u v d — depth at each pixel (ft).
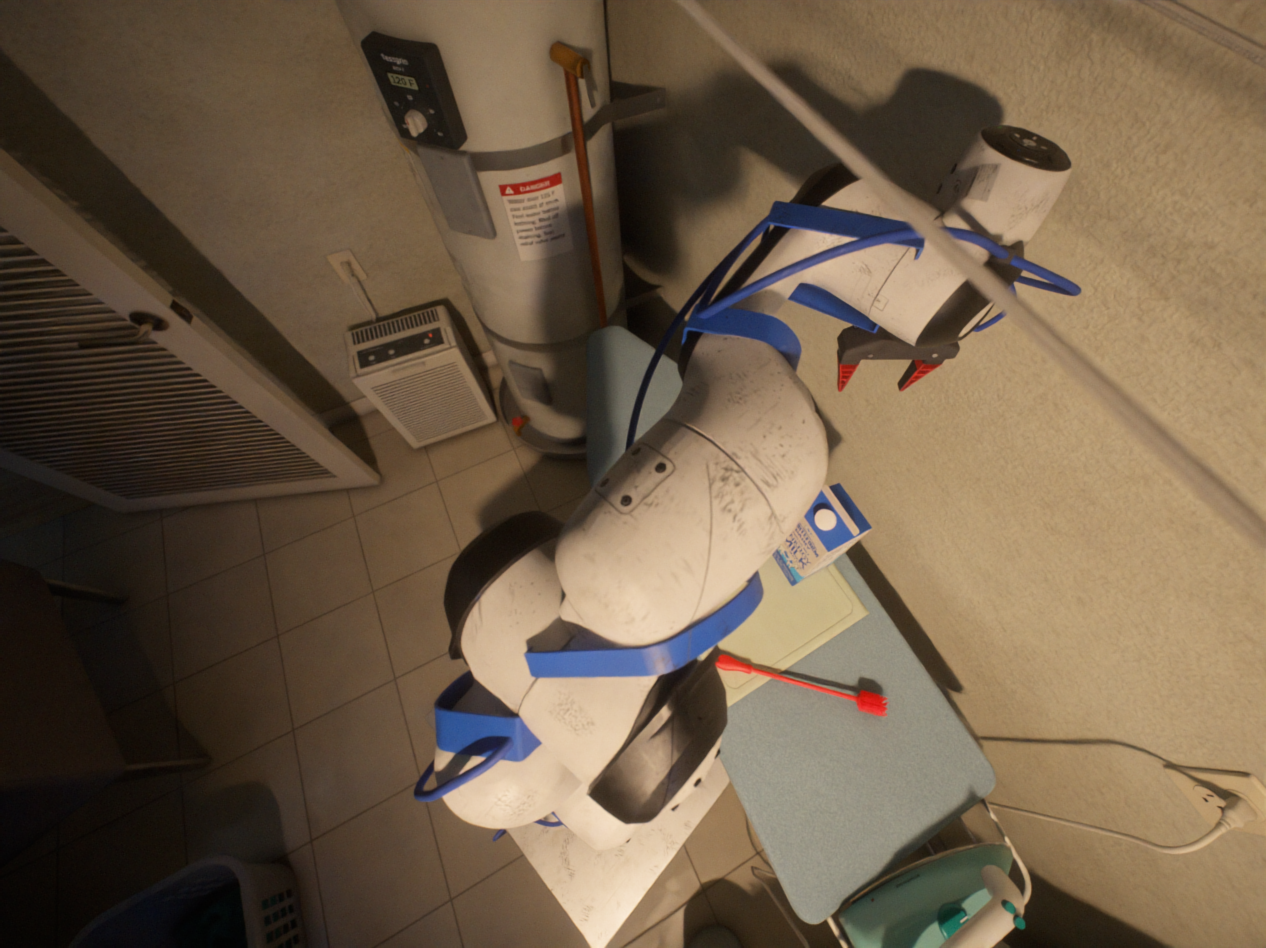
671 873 4.700
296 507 6.253
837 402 3.290
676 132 3.740
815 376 3.397
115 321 3.678
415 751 5.097
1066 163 1.250
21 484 6.304
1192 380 1.543
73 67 3.312
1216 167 1.313
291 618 5.653
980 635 2.946
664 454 0.944
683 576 0.874
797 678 2.864
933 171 2.028
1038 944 3.813
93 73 3.372
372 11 2.646
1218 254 1.376
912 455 2.840
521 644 1.031
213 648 5.491
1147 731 2.193
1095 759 2.532
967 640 3.077
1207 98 1.278
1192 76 1.285
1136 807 2.421
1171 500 1.733
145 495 5.901
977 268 0.443
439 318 5.600
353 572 5.903
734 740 2.715
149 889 3.888
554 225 3.814
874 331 1.499
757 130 2.902
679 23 3.157
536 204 3.612
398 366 5.341
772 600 3.056
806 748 2.706
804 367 3.475
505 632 1.048
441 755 1.144
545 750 1.151
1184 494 1.689
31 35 3.132
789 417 0.988
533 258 3.998
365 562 5.961
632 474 0.941
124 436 4.838
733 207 3.459
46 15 3.099
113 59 3.365
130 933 4.039
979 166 1.270
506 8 2.639
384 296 5.674
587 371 3.820
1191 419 1.586
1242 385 1.443
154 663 5.409
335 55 3.869
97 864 4.630
